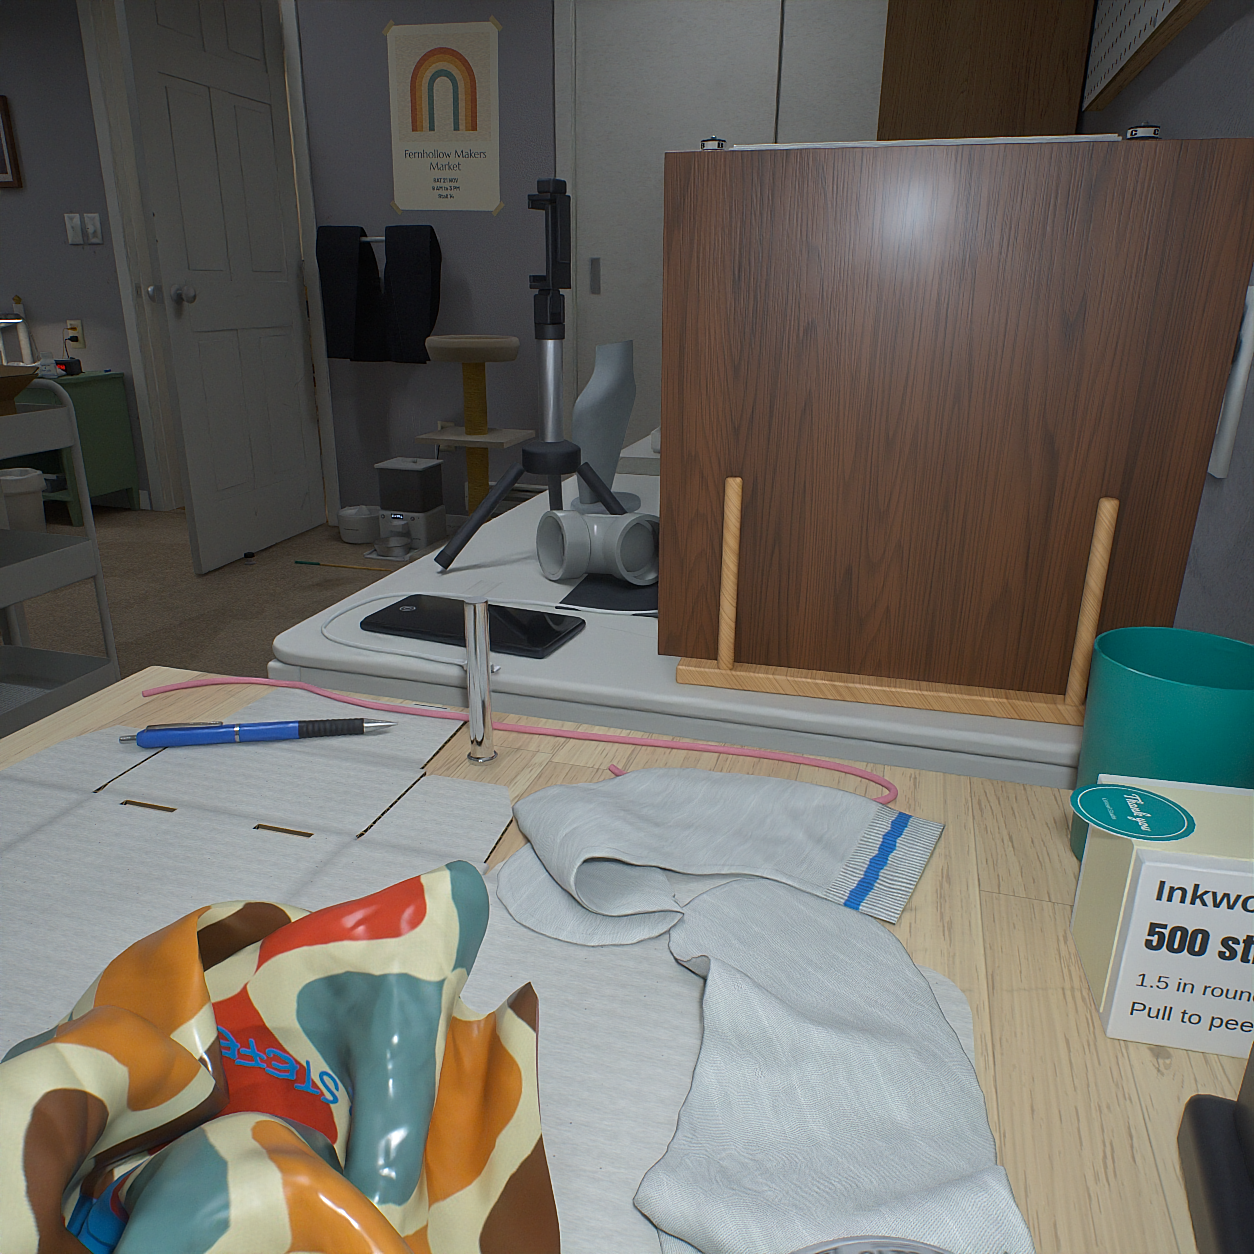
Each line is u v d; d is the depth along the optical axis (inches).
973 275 19.73
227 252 132.52
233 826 17.34
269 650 107.34
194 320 127.09
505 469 150.73
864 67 121.96
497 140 135.50
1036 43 55.10
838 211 19.94
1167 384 19.54
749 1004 11.96
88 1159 8.69
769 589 23.17
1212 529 24.86
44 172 157.52
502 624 27.08
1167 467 20.07
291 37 138.62
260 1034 10.54
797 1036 11.72
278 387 146.30
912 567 22.13
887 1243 8.35
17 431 73.64
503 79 132.78
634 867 15.74
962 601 22.11
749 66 124.25
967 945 14.56
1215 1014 12.33
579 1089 11.75
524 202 137.15
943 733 21.64
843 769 19.62
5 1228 6.71
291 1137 8.10
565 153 132.89
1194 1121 10.48
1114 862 12.90
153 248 119.71
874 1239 8.60
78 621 115.90
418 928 10.40
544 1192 9.63
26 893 15.40
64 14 148.02
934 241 19.69
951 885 16.01
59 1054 7.83
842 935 14.47
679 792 18.49
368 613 28.87
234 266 133.87
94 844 16.75
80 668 87.30
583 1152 10.90
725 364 21.58
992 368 20.25
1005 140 32.49
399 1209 9.13
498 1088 10.31
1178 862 11.89
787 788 18.54
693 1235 9.54
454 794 18.48
